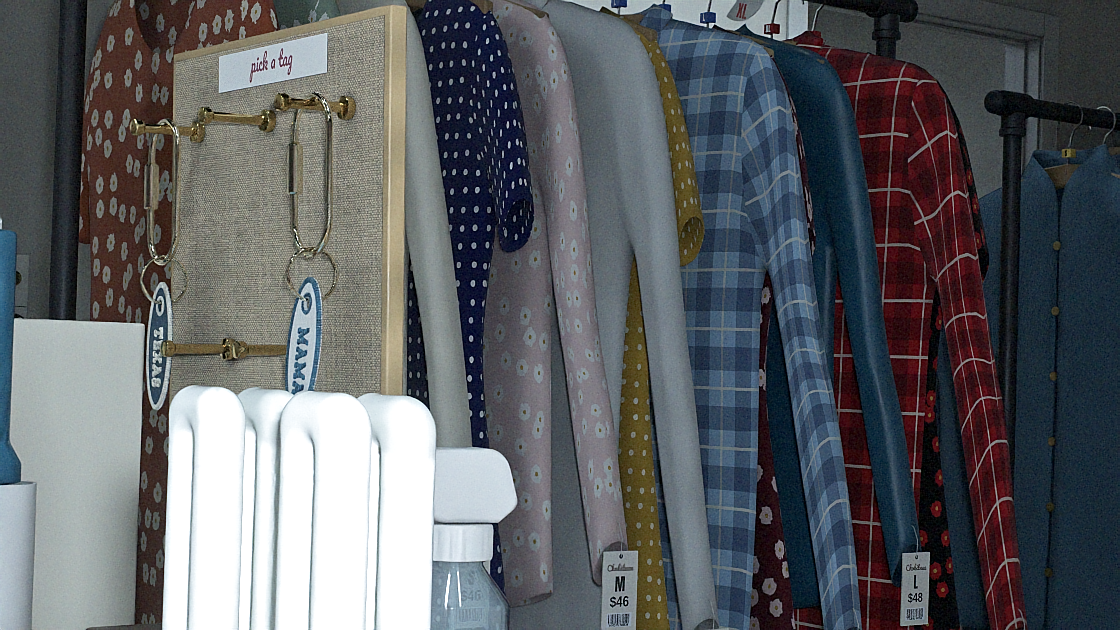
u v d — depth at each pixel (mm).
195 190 893
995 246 2856
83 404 961
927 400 2298
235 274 863
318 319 767
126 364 974
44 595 948
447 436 1784
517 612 2085
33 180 3878
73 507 957
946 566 2269
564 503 2033
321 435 348
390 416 357
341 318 795
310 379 766
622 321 1994
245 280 856
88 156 2080
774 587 2120
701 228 2046
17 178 3858
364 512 349
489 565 1785
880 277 2249
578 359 1894
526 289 1976
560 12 2086
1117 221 2685
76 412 958
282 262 832
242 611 404
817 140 2192
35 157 3881
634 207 1967
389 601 354
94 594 964
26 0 3872
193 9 1889
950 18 5481
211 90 882
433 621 1955
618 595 1852
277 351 805
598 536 1855
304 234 818
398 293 773
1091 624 2694
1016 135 2693
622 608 1855
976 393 2130
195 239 892
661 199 1947
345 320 792
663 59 2073
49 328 950
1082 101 5836
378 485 366
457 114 1964
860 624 1973
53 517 951
